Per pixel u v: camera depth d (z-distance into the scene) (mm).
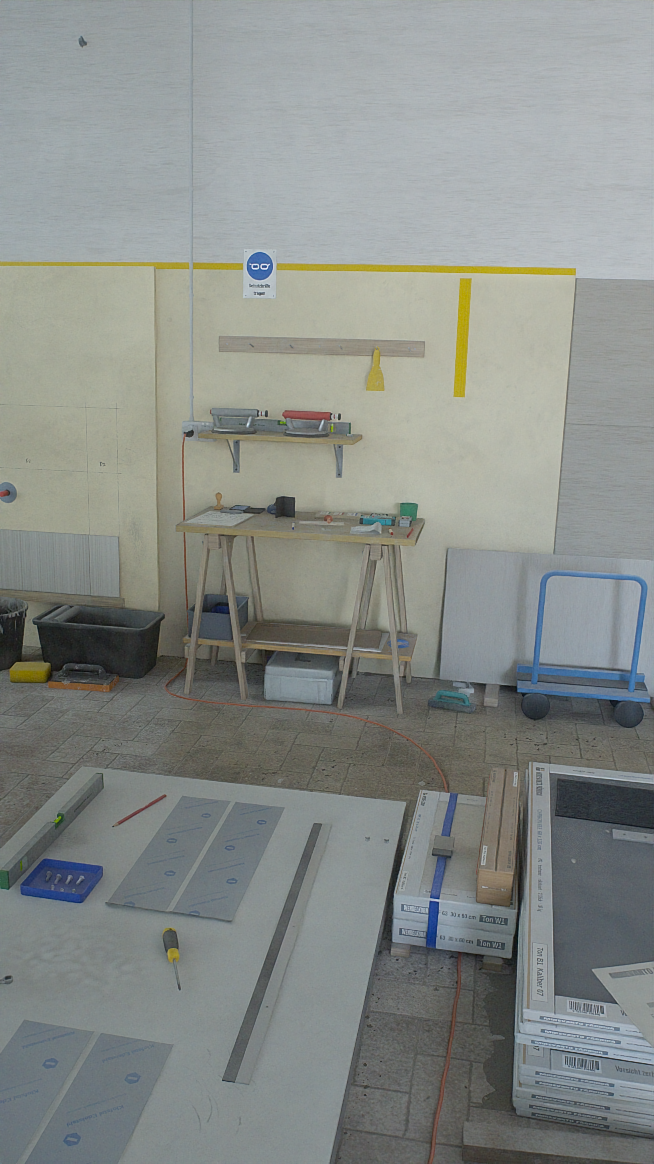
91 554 4633
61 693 4191
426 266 4087
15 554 4706
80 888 2454
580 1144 1814
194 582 4613
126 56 4107
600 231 3932
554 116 3862
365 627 4510
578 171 3894
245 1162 1643
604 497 4165
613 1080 1868
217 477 4471
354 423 4298
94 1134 1690
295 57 3986
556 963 2036
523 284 4033
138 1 4045
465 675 4360
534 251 3997
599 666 4254
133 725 3868
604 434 4104
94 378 4438
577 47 3787
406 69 3921
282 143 4077
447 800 2934
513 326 4080
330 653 4111
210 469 4468
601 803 2758
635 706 3941
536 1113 1920
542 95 3852
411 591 4430
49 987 2078
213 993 2078
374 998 2283
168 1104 1766
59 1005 2022
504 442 4199
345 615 4514
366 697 4244
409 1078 2030
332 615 4526
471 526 4311
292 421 4312
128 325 4351
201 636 4216
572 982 1975
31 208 4336
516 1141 1819
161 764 3520
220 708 4072
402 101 3952
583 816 2679
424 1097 1978
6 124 4268
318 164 4070
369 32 3913
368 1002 2268
